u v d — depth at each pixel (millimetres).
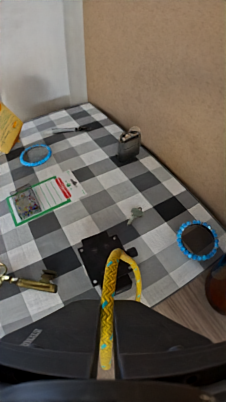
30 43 606
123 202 400
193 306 277
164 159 486
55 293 284
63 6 535
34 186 427
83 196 410
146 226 367
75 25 542
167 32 290
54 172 452
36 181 437
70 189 420
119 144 438
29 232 360
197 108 332
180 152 426
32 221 375
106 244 310
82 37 546
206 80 284
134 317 91
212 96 290
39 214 383
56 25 596
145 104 457
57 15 563
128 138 433
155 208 391
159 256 331
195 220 354
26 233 359
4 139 462
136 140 448
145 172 449
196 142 373
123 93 513
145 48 361
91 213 385
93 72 595
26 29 554
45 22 566
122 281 279
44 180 437
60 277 311
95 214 384
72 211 388
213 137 330
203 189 407
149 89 420
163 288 297
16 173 454
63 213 386
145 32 333
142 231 361
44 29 588
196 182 418
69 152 494
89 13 444
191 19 231
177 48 295
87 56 578
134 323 84
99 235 325
